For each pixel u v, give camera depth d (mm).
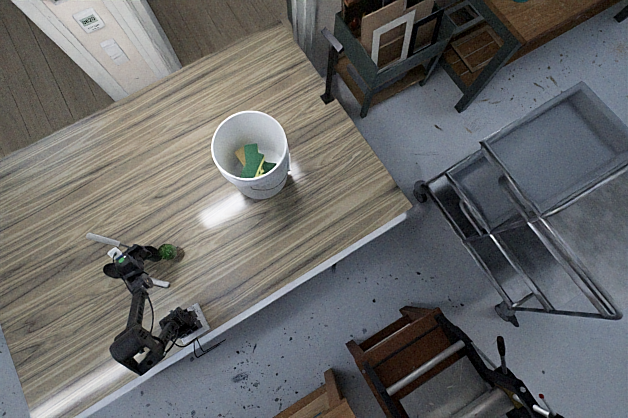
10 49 2972
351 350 2047
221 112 1821
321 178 1721
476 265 2473
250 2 3090
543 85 2849
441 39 2398
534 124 1747
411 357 1729
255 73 1881
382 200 1690
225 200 1695
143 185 1718
